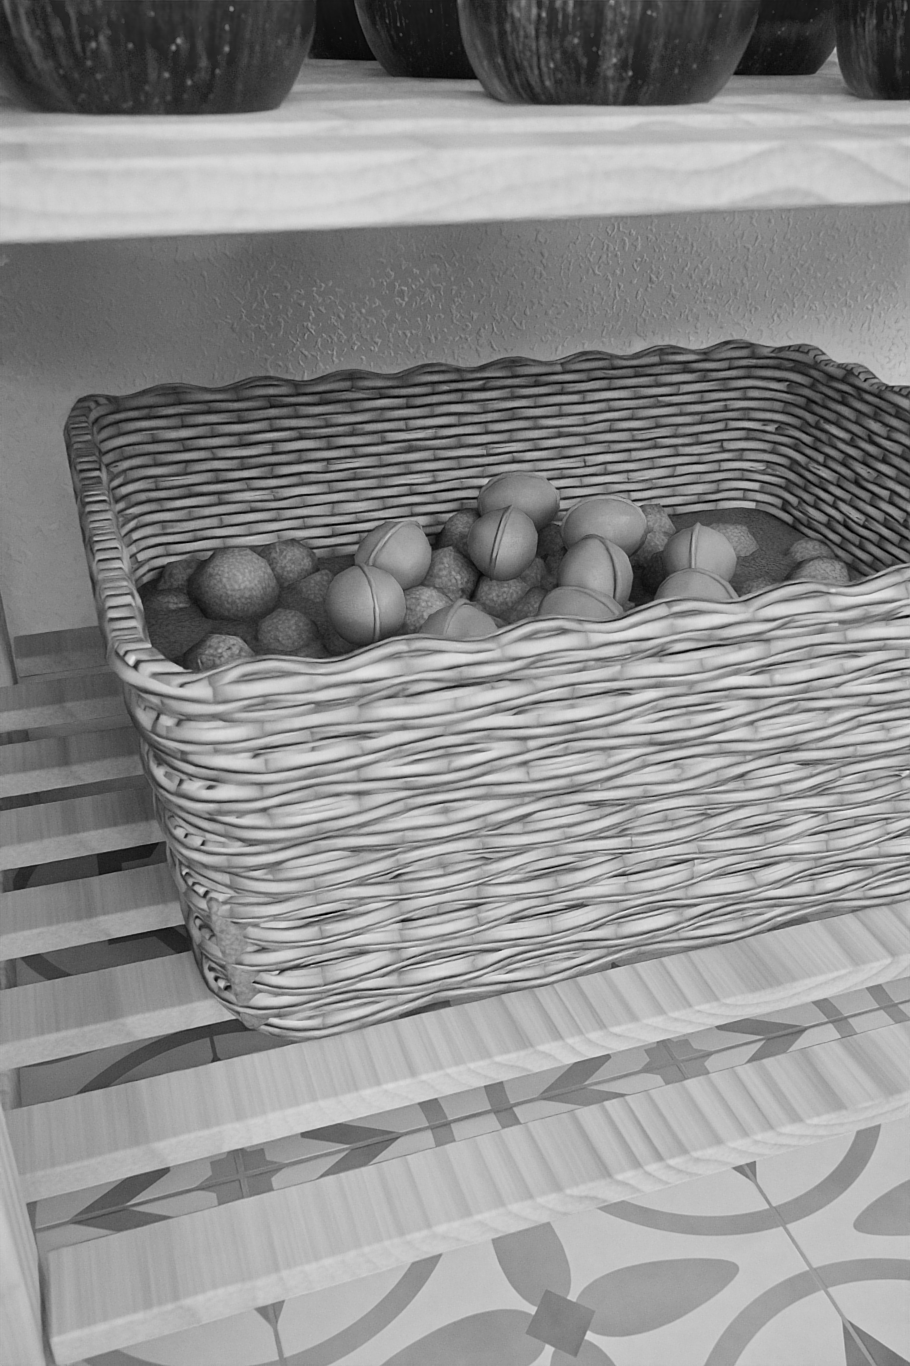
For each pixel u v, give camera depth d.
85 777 0.552
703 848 0.410
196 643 0.465
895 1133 0.523
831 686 0.384
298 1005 0.391
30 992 0.423
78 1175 0.364
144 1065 0.551
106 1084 0.541
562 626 0.335
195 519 0.556
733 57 0.290
